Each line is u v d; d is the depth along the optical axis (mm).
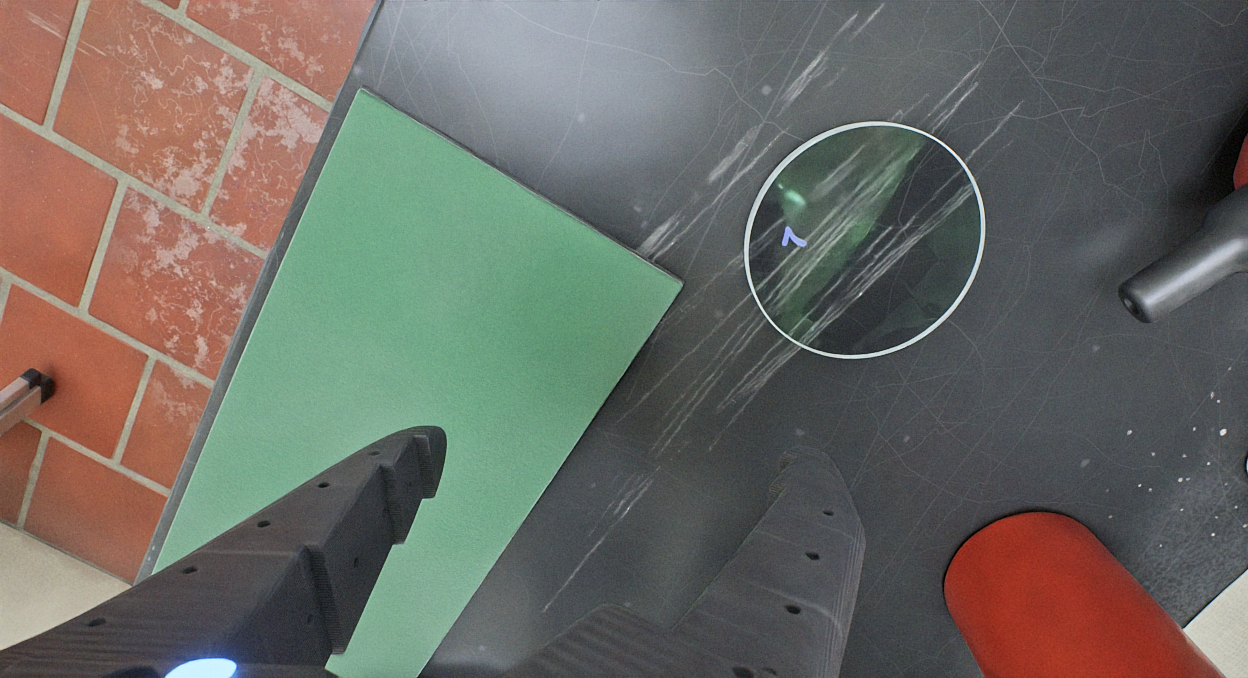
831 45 170
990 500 220
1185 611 237
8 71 981
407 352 199
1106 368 202
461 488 216
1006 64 171
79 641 61
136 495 1260
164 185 1043
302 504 86
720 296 195
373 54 172
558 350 198
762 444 213
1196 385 204
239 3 946
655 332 200
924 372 203
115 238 1076
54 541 1306
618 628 51
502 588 236
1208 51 168
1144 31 167
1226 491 218
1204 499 219
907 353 201
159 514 1275
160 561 229
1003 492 219
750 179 183
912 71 172
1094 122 176
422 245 187
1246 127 175
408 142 177
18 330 1138
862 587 234
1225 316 195
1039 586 193
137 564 1322
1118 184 182
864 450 213
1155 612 178
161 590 69
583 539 227
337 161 179
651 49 171
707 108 176
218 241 1076
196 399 1182
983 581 209
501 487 215
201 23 956
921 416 209
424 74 174
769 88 174
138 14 951
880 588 234
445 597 232
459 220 184
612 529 226
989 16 167
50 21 955
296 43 965
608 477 218
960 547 227
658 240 190
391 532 101
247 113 1004
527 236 186
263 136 1015
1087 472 216
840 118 177
